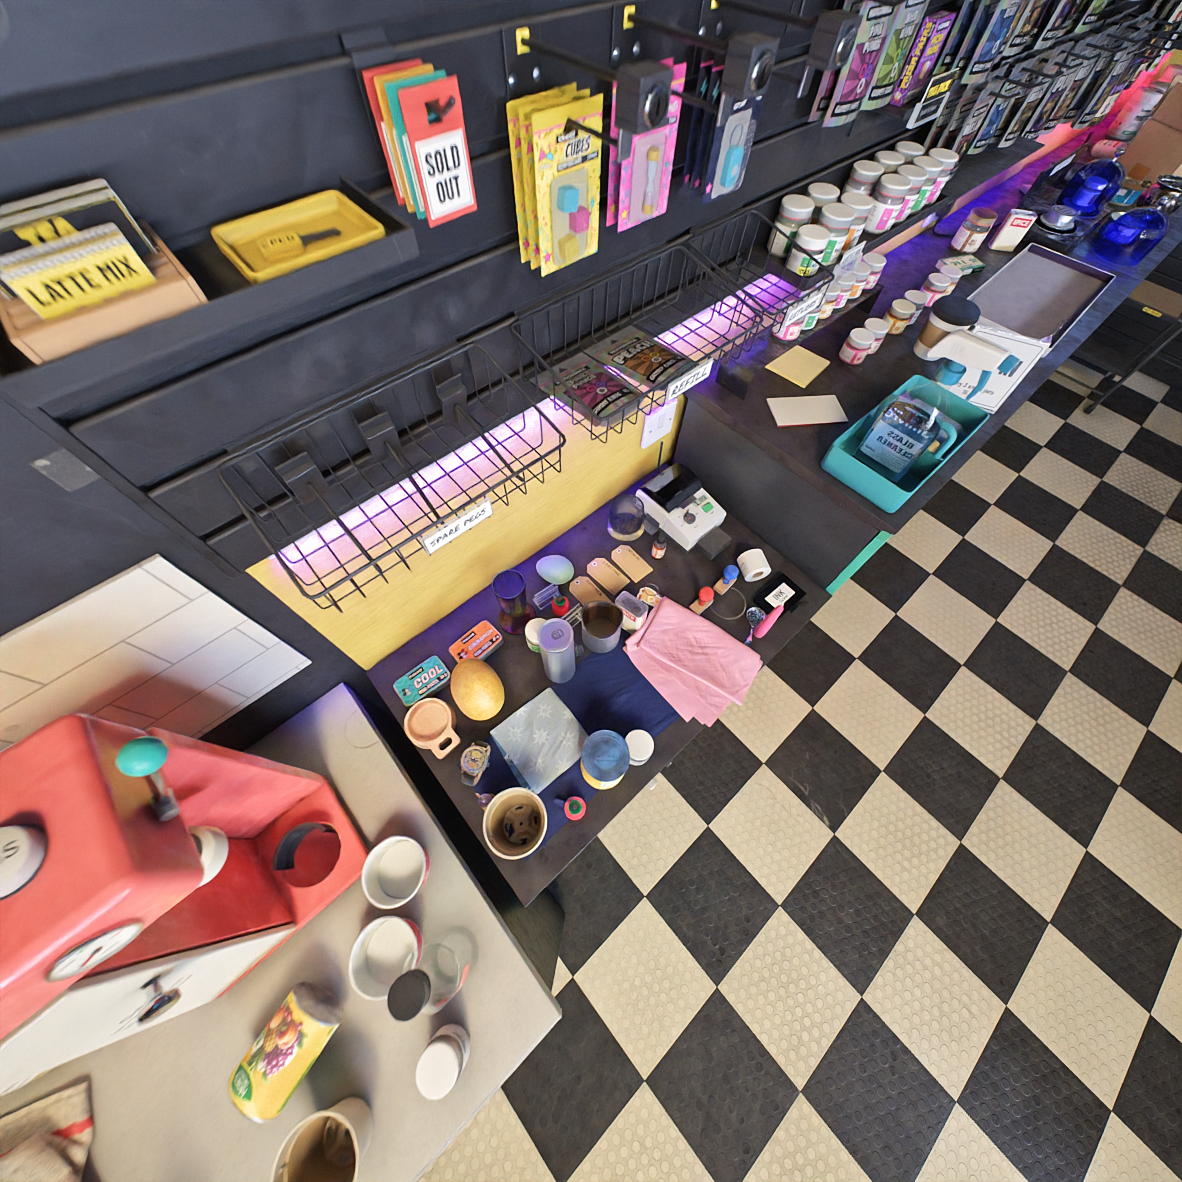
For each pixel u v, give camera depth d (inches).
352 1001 24.93
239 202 13.02
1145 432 100.03
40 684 18.70
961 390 36.00
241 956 22.41
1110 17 43.63
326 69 12.42
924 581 80.71
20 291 9.25
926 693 71.05
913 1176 46.59
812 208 28.03
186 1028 24.23
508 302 21.02
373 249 12.39
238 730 29.40
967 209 52.91
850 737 67.67
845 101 23.53
